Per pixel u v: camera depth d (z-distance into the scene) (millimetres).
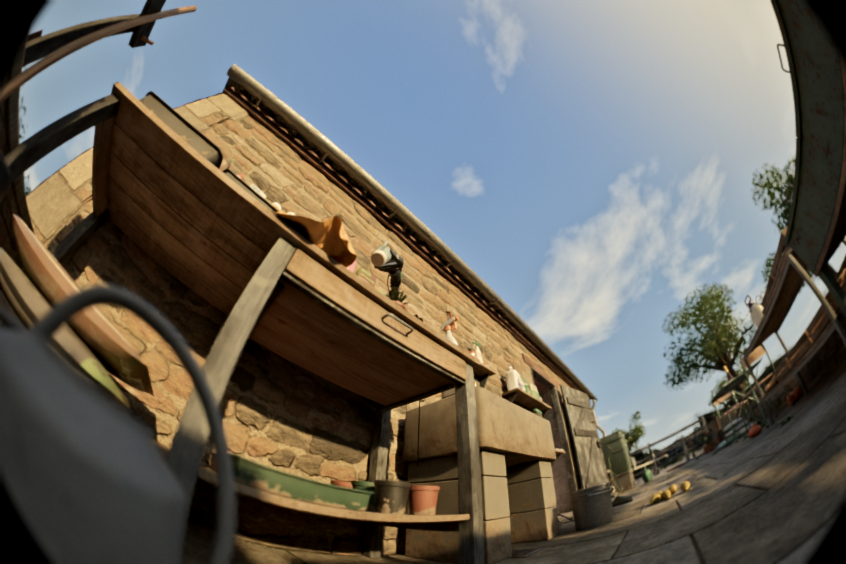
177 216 636
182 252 737
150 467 100
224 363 425
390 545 904
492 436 1047
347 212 2134
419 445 1203
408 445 1248
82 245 466
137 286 676
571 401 3787
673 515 488
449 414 1205
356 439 1176
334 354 936
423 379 1041
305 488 431
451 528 676
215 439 186
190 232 682
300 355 957
